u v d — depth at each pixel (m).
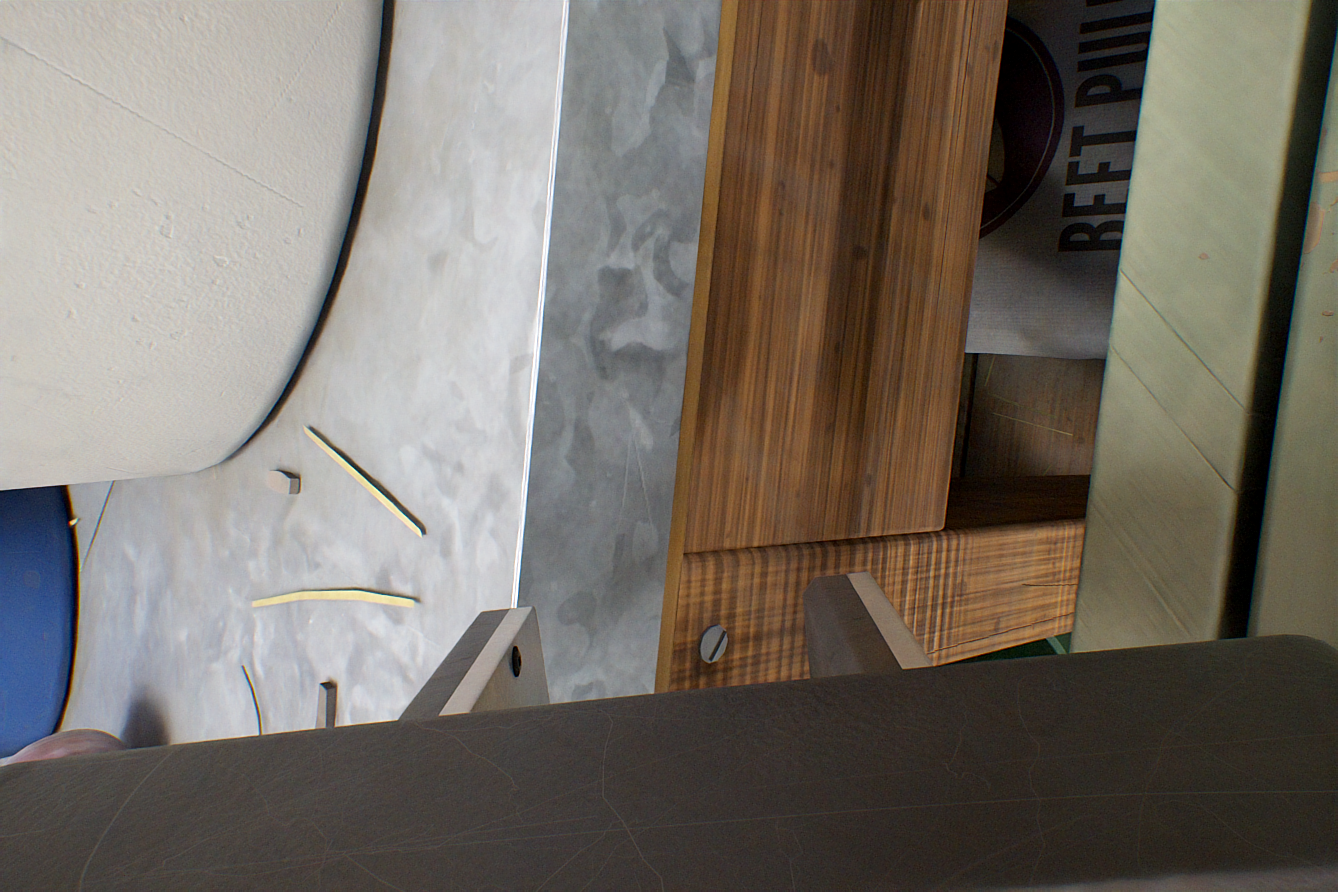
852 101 0.222
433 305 0.163
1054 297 0.682
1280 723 0.055
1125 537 0.136
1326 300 0.120
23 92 0.139
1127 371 0.137
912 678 0.064
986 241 0.718
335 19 0.166
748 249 0.205
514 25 0.147
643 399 0.155
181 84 0.152
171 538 0.264
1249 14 0.127
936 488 0.265
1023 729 0.057
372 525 0.177
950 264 0.257
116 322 0.166
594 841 0.051
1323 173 0.121
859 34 0.221
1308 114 0.128
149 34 0.147
